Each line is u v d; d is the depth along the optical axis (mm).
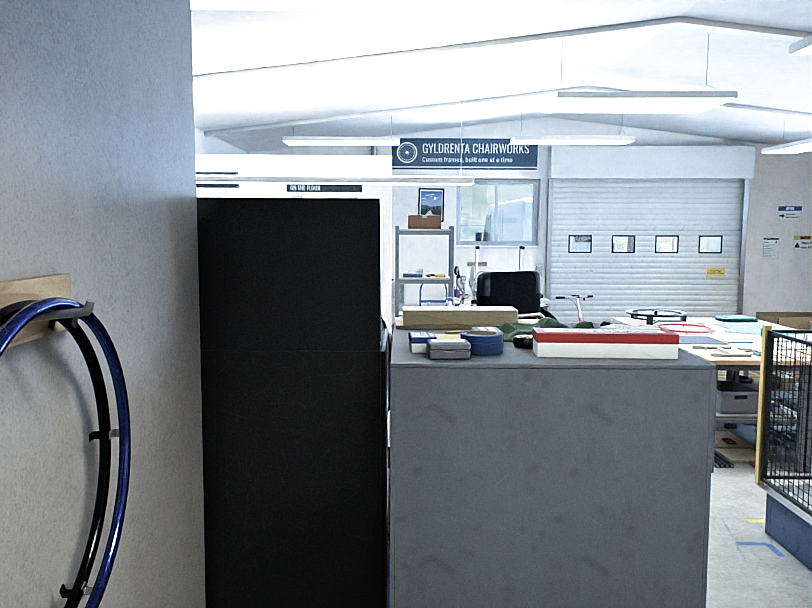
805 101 6966
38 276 1127
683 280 9662
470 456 1732
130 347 1506
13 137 1056
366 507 2126
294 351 2078
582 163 9346
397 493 1740
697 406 1722
